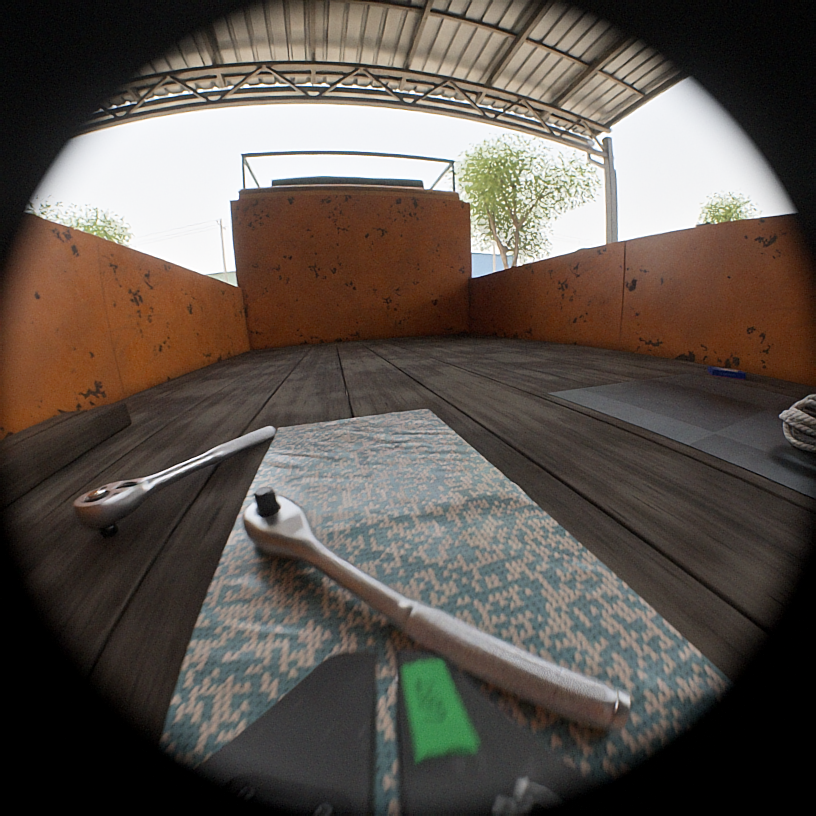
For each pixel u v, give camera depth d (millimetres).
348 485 279
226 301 1777
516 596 150
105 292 673
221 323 1672
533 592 152
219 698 95
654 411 429
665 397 500
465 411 487
